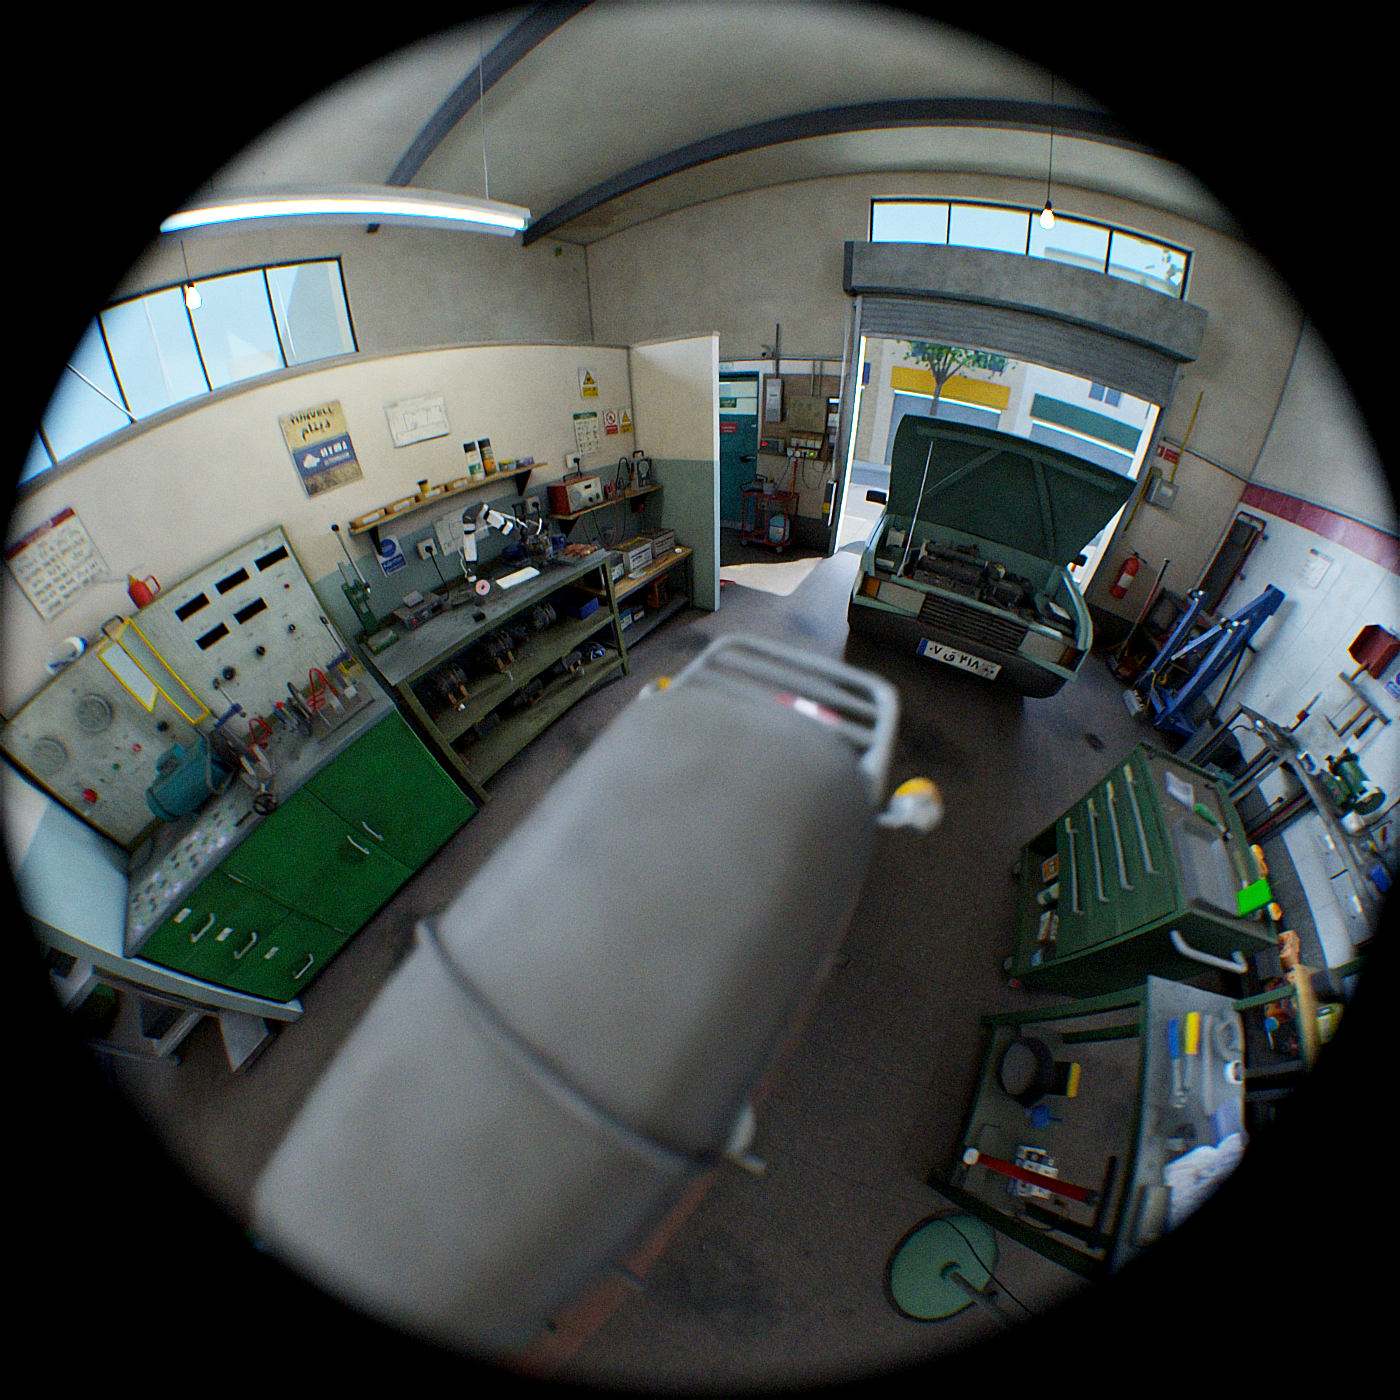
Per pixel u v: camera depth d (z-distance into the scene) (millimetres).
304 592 971
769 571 3727
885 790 1749
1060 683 1662
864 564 2009
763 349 2991
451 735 1431
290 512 888
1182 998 307
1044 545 1881
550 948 164
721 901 181
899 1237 373
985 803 1628
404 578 1462
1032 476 1491
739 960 162
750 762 240
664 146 1181
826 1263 347
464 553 1706
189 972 398
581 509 2047
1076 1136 438
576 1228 65
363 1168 59
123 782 411
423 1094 99
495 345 1275
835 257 2030
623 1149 97
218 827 610
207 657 682
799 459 3489
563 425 1871
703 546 2737
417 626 1427
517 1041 127
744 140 1065
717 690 320
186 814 584
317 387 753
